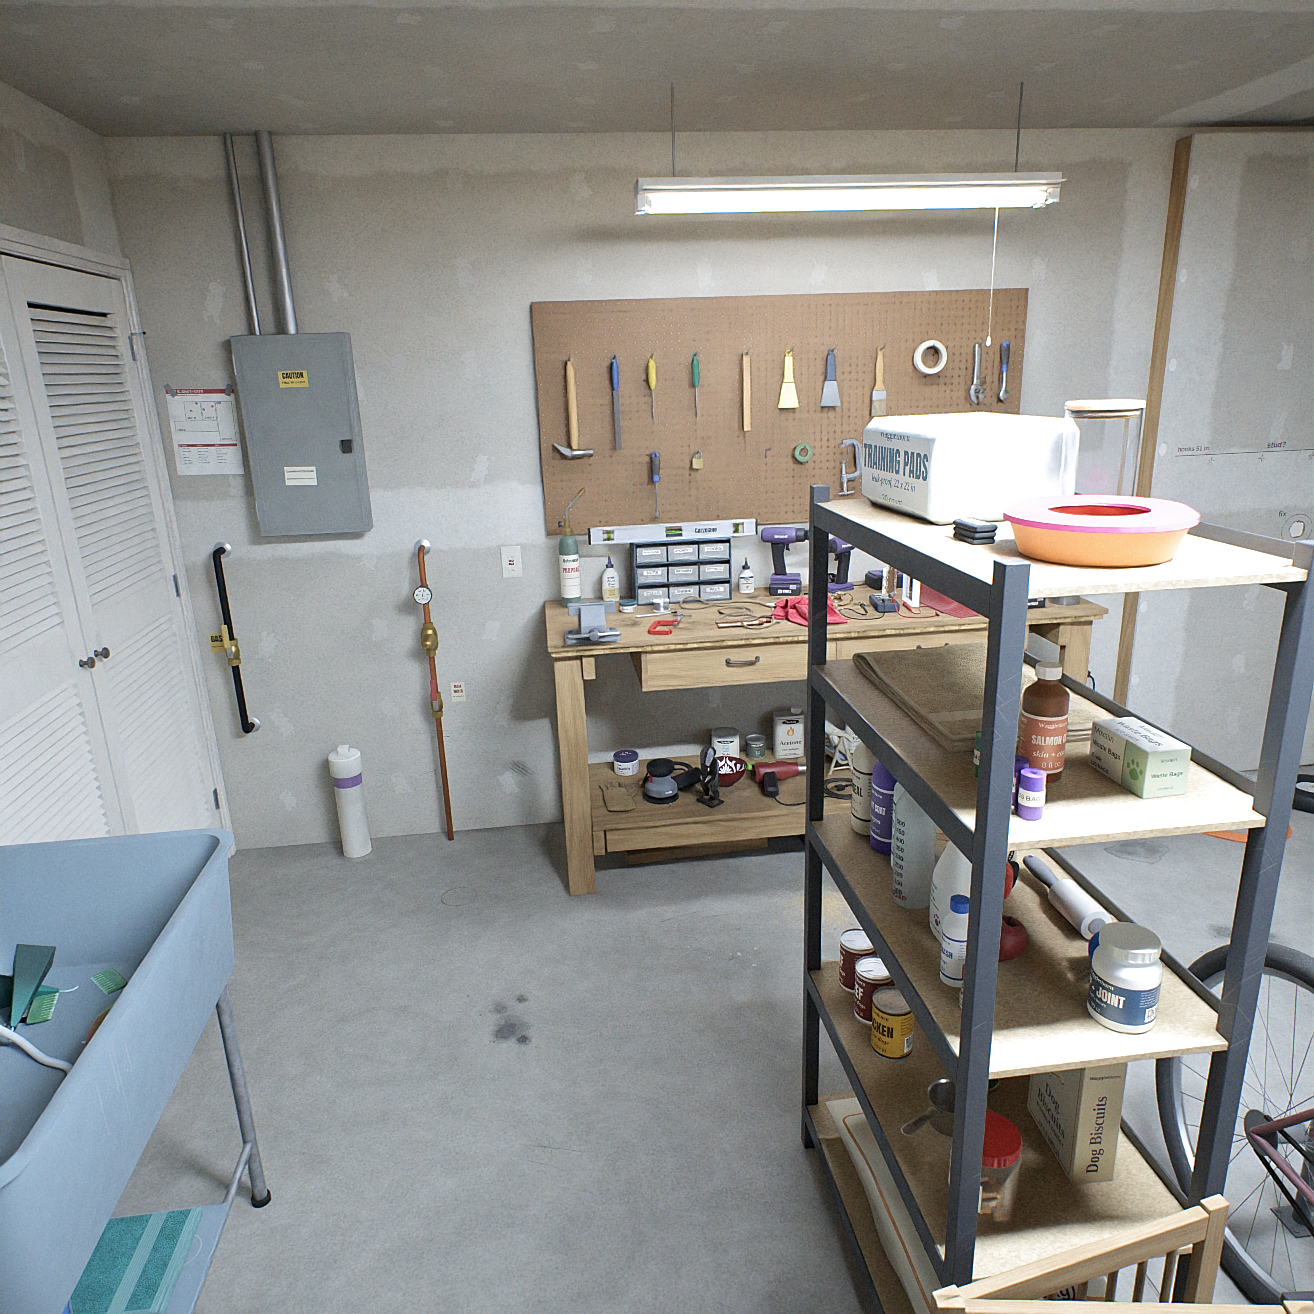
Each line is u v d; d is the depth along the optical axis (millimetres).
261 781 3565
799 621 3063
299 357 3075
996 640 1061
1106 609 3112
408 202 3073
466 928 3062
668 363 3292
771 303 3277
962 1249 1308
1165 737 1255
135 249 3015
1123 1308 1151
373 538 3362
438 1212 2027
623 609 3271
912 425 1499
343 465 3187
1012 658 1061
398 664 3503
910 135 3203
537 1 1973
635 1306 1809
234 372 3063
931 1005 1360
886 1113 1630
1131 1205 1438
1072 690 1636
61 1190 1192
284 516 3210
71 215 2677
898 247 3302
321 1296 1851
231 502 3268
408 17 2035
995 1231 1403
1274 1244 1749
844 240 3273
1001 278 3375
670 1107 2291
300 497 3199
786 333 3312
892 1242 1697
